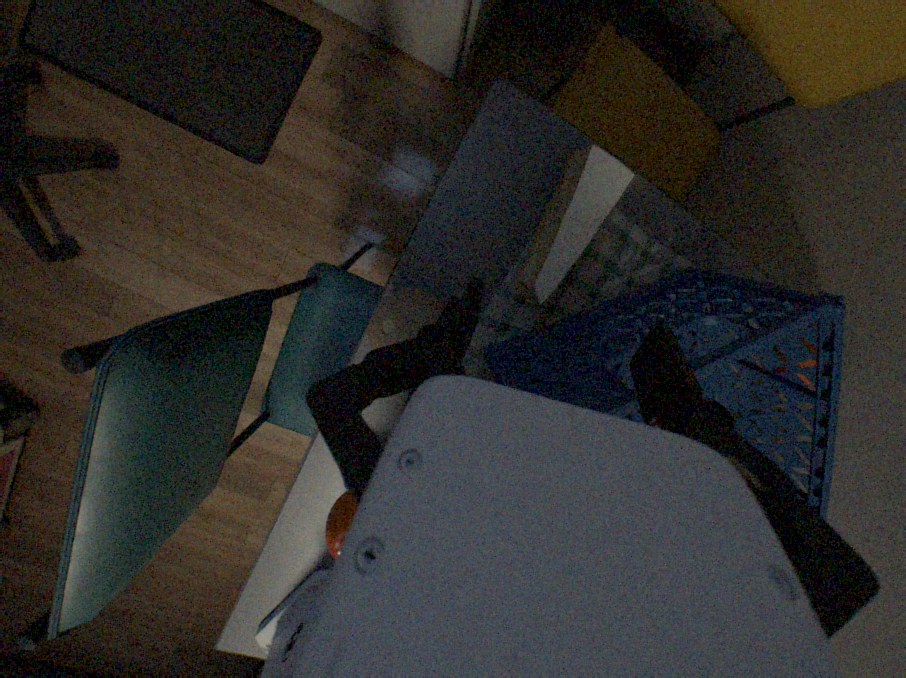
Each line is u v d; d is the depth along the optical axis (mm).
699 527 51
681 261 286
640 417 302
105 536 197
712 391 303
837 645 227
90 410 168
